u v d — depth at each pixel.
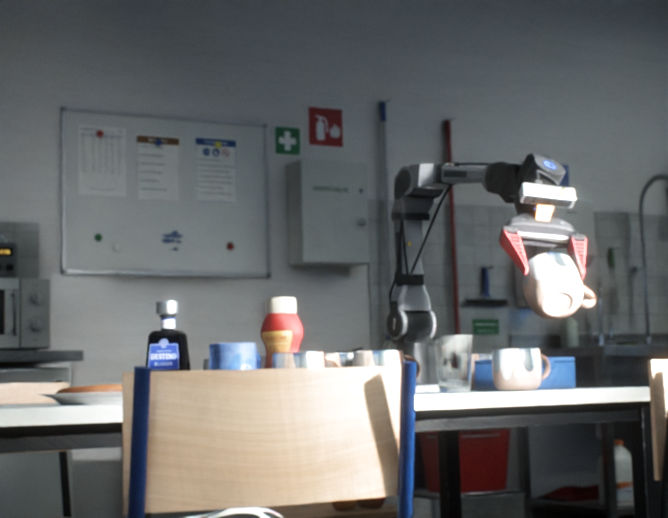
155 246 5.223
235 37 5.524
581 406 2.343
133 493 1.458
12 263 4.645
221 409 1.517
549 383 2.470
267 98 5.568
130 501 1.460
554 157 6.324
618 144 6.541
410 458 1.607
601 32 6.569
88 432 1.883
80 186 5.093
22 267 4.946
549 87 6.358
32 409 1.807
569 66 6.437
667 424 1.740
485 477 5.428
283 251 5.524
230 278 5.386
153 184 5.247
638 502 2.402
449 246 5.947
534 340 6.112
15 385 3.014
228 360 2.067
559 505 5.698
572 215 6.164
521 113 6.252
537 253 6.165
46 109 5.073
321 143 5.673
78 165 5.098
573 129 6.404
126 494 1.474
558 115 6.366
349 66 5.793
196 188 5.340
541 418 2.295
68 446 1.866
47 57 5.098
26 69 5.050
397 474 1.623
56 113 5.091
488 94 6.165
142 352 5.158
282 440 1.540
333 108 5.723
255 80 5.548
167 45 5.361
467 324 5.948
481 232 6.046
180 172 5.312
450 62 6.075
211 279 5.342
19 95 5.025
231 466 1.513
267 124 5.534
